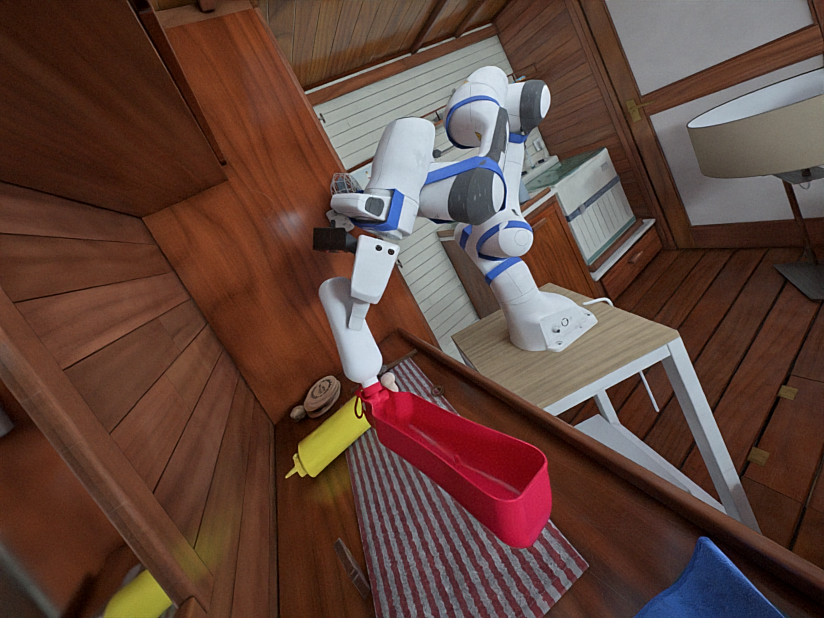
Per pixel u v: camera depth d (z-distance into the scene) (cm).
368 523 43.1
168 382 45.1
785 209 137.7
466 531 36.1
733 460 87.2
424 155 38.1
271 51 87.6
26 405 23.0
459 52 195.0
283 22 105.4
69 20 22.7
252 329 80.8
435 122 176.6
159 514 27.7
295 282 85.7
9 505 18.7
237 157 82.3
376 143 168.6
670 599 24.5
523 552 31.8
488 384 52.3
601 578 27.7
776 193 137.6
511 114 61.7
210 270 78.0
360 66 167.3
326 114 159.0
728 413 97.6
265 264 83.1
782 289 126.6
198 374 55.9
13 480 19.6
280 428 78.1
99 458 25.2
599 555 29.1
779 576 22.9
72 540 20.9
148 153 46.6
